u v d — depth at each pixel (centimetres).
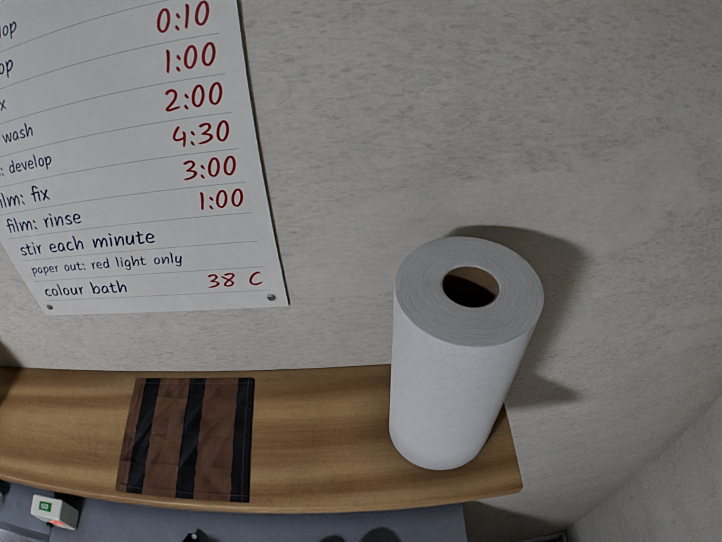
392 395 43.7
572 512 134.2
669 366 66.1
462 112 34.4
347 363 56.9
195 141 34.2
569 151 37.0
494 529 134.9
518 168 38.2
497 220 42.2
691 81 31.4
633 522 110.8
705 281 51.0
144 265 43.1
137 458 47.7
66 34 26.1
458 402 36.4
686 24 27.6
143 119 32.3
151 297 46.3
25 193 35.5
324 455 49.0
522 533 148.1
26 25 24.6
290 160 36.7
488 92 33.1
